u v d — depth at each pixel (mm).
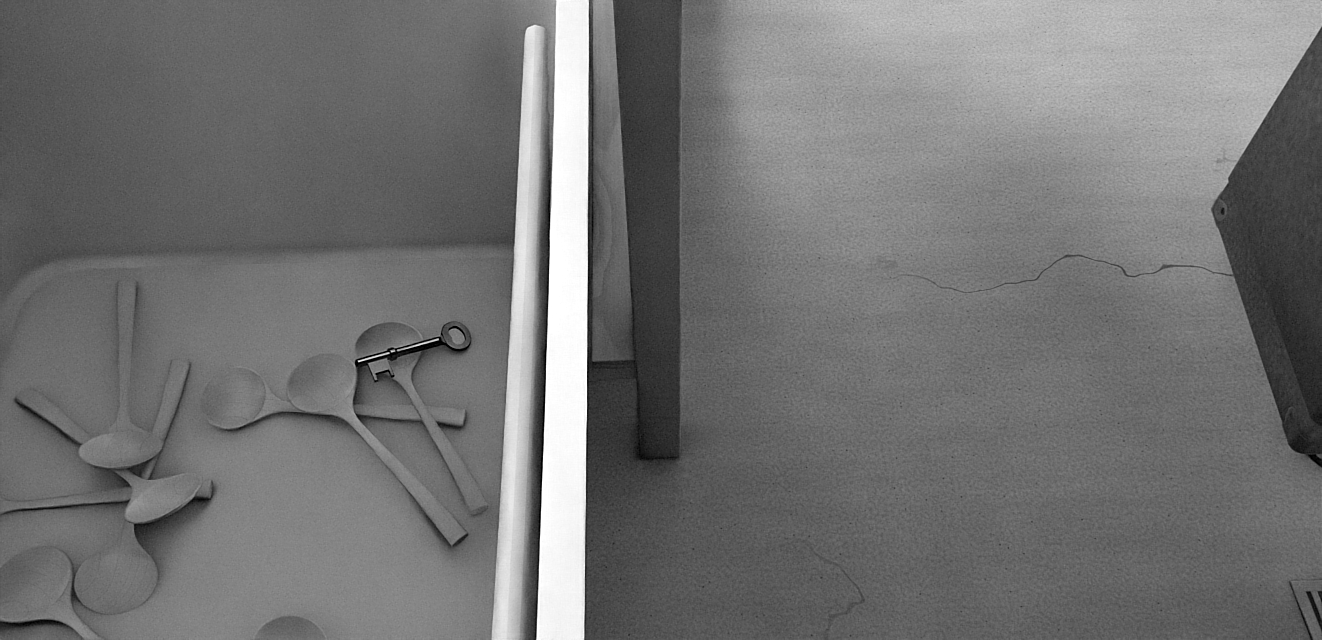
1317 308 1198
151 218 770
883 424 1373
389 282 789
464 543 679
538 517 541
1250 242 1340
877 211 1564
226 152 727
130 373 746
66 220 768
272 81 686
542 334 566
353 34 662
